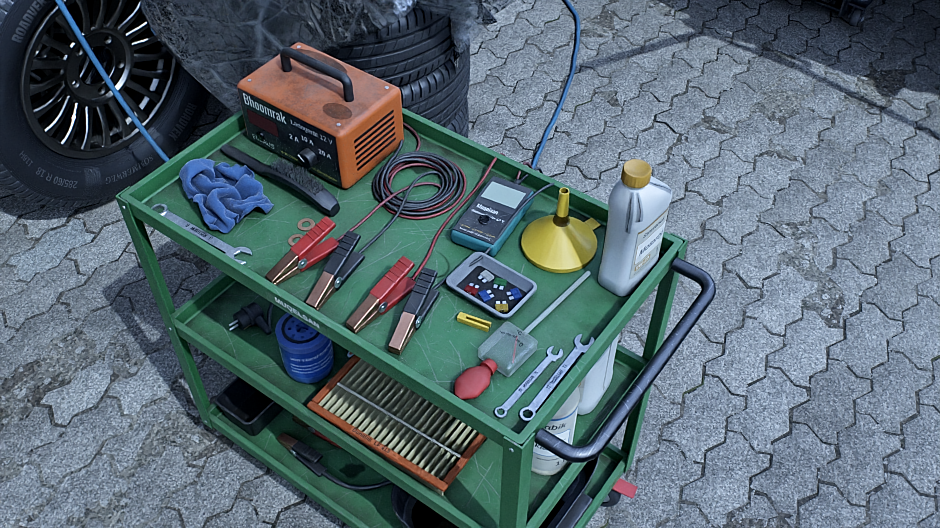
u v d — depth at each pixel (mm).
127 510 2001
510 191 1510
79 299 2406
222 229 1489
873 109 2932
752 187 2689
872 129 2865
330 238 1468
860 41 3183
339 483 1885
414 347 1334
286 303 1360
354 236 1405
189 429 2139
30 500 2016
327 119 1487
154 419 2157
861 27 3244
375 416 1600
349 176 1533
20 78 2218
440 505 1480
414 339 1343
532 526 1455
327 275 1380
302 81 1555
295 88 1542
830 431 2130
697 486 2036
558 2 3353
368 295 1400
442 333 1351
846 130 2861
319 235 1414
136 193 1520
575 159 2771
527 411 1260
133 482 2046
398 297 1383
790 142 2822
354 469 1918
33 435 2129
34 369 2255
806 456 2086
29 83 2240
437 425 1583
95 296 2412
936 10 3316
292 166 1518
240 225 1502
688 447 2103
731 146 2811
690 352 2285
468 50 2491
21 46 2144
